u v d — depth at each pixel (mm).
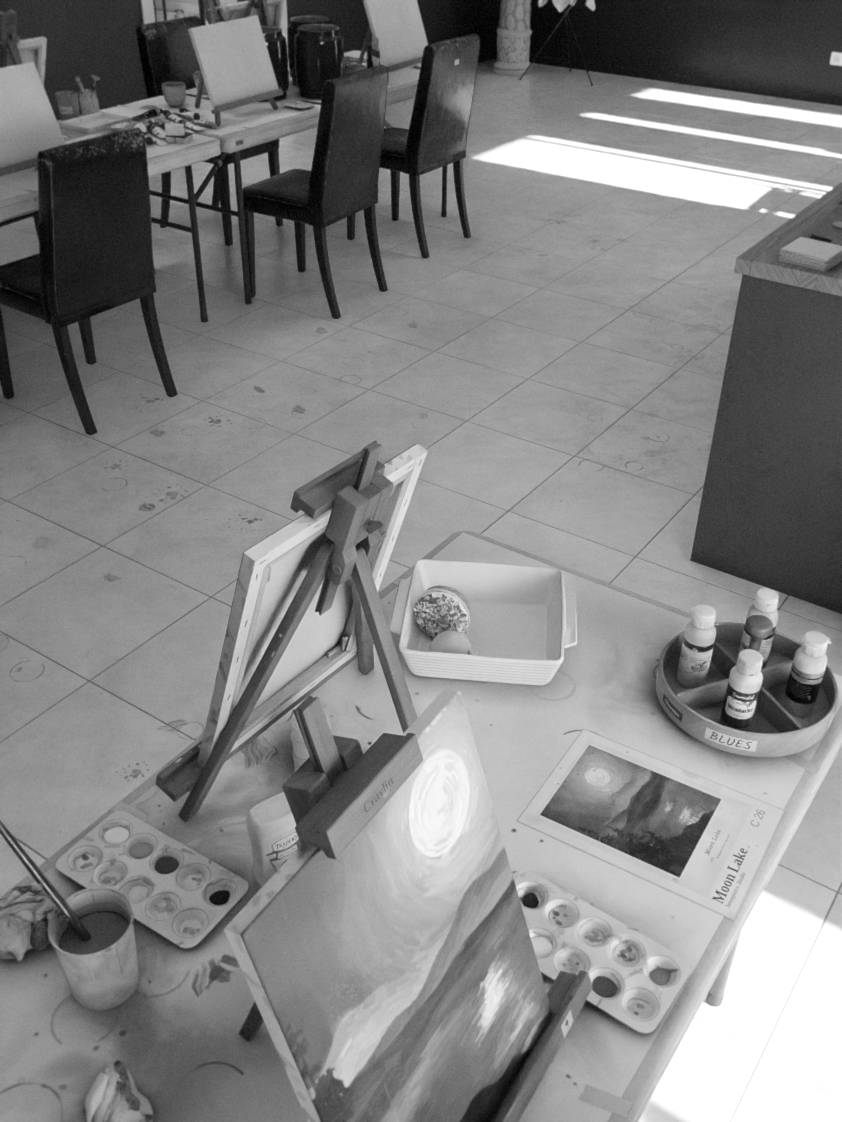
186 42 5431
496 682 1688
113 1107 1088
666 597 3130
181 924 1312
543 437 3913
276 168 5632
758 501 3060
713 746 1552
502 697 1659
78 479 3629
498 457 3789
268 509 3491
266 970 790
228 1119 1123
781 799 1496
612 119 7901
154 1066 1169
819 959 2151
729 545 3180
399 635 1780
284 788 864
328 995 848
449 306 4921
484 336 4648
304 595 1295
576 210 6113
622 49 9097
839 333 2714
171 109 4760
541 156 7043
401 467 1324
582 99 8426
